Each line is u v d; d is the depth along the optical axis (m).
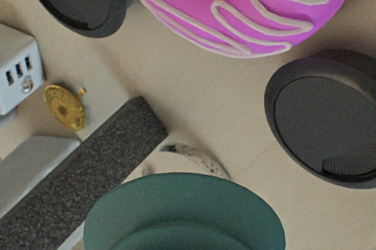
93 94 0.356
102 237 0.106
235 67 0.284
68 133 0.399
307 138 0.257
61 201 0.295
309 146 0.259
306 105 0.247
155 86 0.323
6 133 0.448
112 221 0.103
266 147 0.304
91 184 0.306
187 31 0.234
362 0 0.228
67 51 0.348
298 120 0.254
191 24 0.231
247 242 0.103
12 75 0.352
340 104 0.237
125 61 0.325
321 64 0.232
